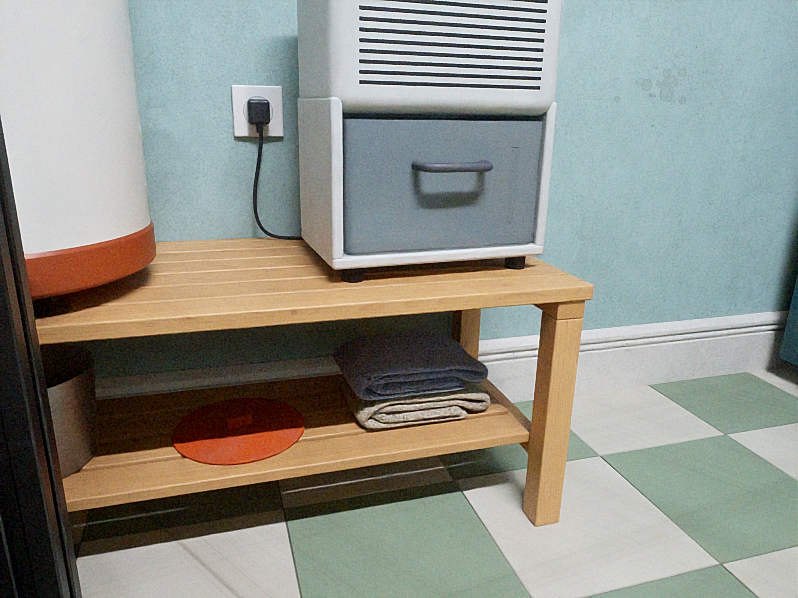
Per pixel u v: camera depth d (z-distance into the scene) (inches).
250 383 46.55
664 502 41.01
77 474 32.79
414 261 33.76
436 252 34.13
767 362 62.23
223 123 41.16
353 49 29.20
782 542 37.44
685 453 46.91
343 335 48.34
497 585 33.61
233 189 42.62
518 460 45.52
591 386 56.38
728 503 41.04
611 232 52.87
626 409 53.55
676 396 56.18
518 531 37.92
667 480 43.45
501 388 53.47
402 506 40.03
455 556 35.70
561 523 38.73
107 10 26.54
